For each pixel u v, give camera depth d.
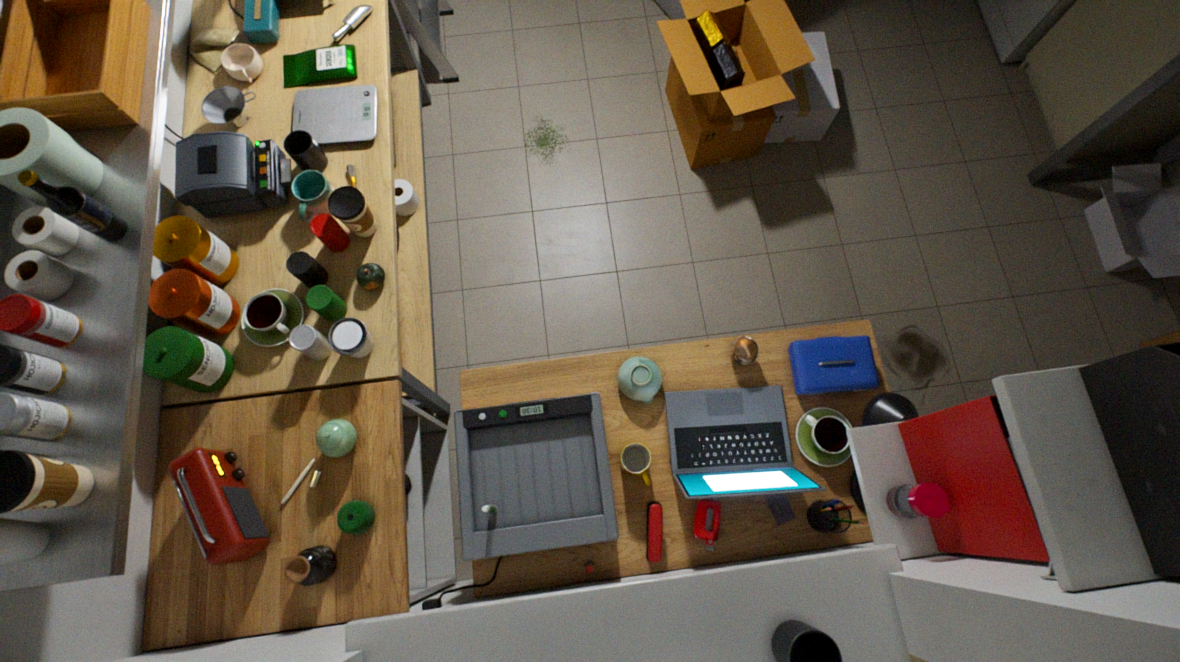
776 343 1.802
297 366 1.618
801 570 1.078
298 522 1.502
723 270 2.678
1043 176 2.743
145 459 1.511
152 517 1.504
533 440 1.526
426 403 2.216
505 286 2.648
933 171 2.831
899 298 2.645
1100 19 2.517
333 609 1.446
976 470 1.051
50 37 1.322
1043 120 2.917
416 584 1.814
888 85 2.969
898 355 2.570
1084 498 0.760
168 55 1.362
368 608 1.447
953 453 1.108
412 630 1.045
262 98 1.863
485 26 3.055
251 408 1.584
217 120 1.780
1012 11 2.884
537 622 1.050
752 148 2.770
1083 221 2.761
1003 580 0.872
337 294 1.678
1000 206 2.780
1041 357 2.572
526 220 2.741
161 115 1.310
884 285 2.663
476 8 3.087
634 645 1.041
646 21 3.071
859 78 2.980
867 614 1.058
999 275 2.681
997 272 2.685
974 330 2.605
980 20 3.089
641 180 2.806
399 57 2.996
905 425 1.254
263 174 1.682
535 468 1.506
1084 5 2.582
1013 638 0.767
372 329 1.650
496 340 2.576
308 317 1.658
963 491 1.097
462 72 2.973
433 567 2.156
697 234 2.728
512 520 1.470
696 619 1.053
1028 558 0.960
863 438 1.276
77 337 1.141
